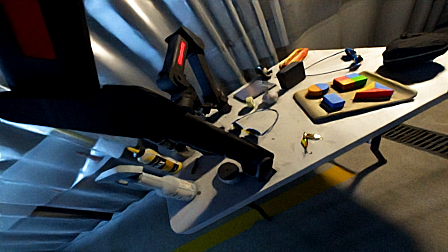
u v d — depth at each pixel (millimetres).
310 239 705
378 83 348
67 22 93
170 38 477
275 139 423
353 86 394
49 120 103
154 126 139
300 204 819
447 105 789
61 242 1494
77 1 101
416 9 953
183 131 176
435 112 794
